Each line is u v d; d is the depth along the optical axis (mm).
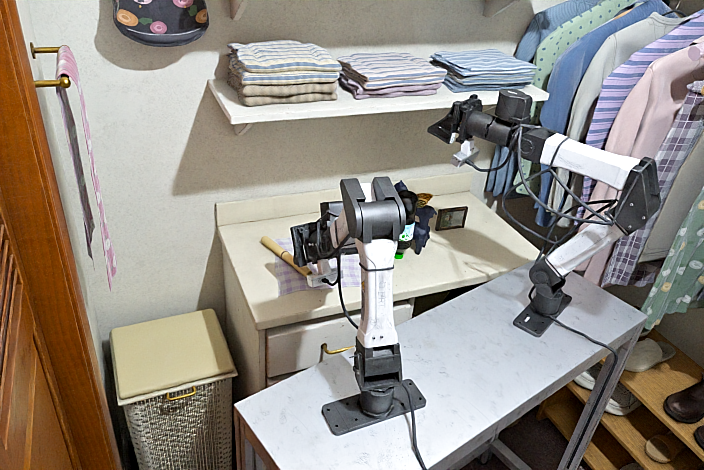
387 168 1829
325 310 1411
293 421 1057
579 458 1698
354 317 1477
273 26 1451
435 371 1193
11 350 881
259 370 1464
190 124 1502
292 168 1692
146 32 1251
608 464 2014
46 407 1059
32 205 996
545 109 1622
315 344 1468
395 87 1420
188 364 1577
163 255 1678
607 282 1627
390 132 1760
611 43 1464
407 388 1073
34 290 1082
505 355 1250
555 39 1607
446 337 1285
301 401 1098
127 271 1660
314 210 1786
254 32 1440
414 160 1854
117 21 1225
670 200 1448
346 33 1536
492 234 1764
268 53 1323
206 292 1810
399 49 1622
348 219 1002
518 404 1134
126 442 1963
